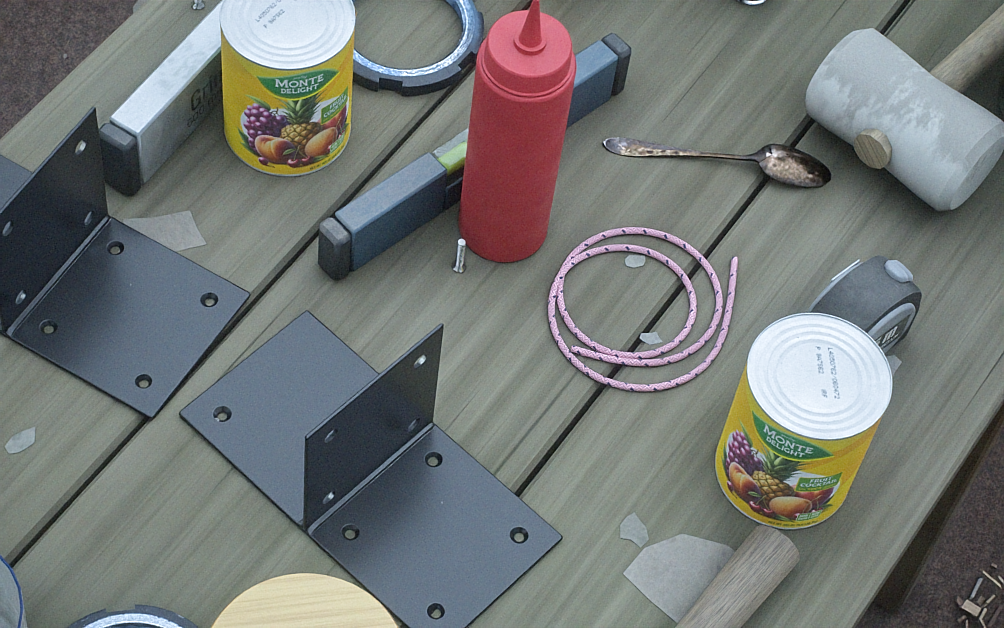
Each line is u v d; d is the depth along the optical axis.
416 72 1.350
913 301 1.242
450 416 1.239
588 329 1.276
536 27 1.148
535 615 1.178
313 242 1.296
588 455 1.232
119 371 1.233
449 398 1.245
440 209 1.306
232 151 1.323
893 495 1.234
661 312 1.301
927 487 1.238
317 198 1.310
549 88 1.165
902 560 1.991
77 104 1.332
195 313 1.257
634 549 1.204
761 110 1.371
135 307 1.256
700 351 1.274
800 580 1.202
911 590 2.063
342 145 1.324
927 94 1.307
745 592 1.169
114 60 1.352
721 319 1.287
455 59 1.358
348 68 1.269
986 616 2.078
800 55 1.397
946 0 1.430
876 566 1.210
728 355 1.274
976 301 1.308
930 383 1.275
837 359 1.158
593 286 1.292
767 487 1.186
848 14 1.418
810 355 1.158
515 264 1.296
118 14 2.371
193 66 1.291
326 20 1.252
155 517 1.192
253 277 1.277
